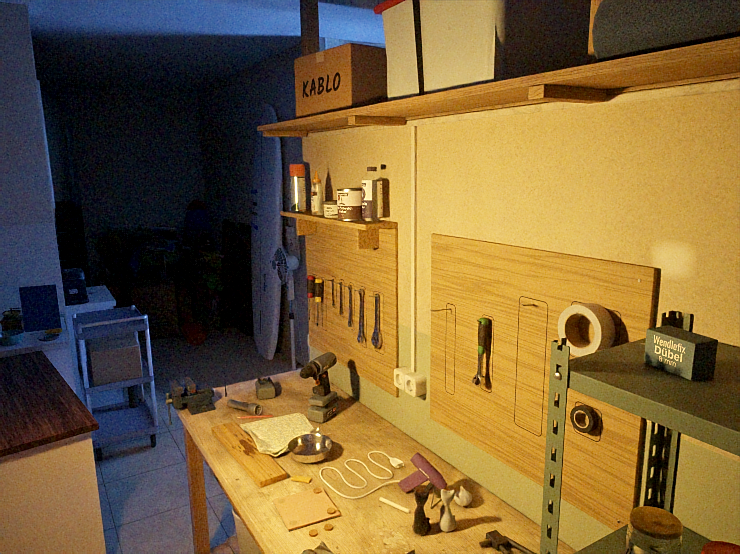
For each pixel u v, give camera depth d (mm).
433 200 1724
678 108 1053
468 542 1425
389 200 1934
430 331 1818
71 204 7885
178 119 7087
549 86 1078
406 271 1896
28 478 2122
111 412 3916
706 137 1016
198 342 5802
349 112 1688
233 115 6072
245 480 1724
